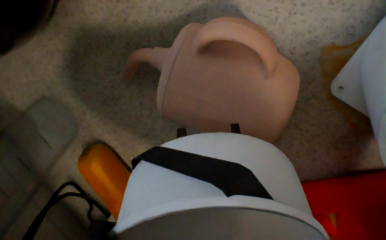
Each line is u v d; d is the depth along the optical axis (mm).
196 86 187
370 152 264
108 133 349
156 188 100
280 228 67
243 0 215
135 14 246
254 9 217
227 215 68
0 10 182
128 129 335
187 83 188
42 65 312
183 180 99
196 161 93
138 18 247
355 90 226
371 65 188
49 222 474
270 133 195
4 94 364
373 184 258
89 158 332
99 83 305
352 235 226
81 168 334
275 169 106
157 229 69
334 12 201
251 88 184
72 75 308
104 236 68
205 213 69
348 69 218
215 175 80
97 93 314
